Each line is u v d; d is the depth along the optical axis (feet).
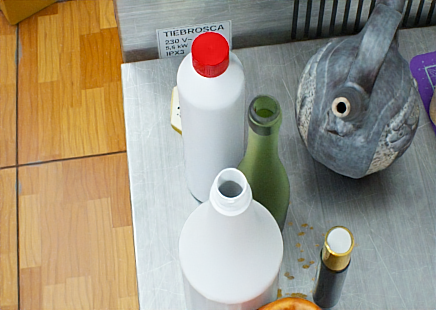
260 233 2.236
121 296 5.898
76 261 6.025
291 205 2.907
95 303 5.876
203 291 2.275
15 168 6.387
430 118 3.051
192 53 2.339
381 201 2.907
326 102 2.651
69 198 6.261
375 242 2.836
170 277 2.791
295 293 2.758
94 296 5.900
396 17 2.471
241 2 3.053
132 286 5.932
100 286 5.934
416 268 2.789
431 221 2.868
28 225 6.163
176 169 2.979
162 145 3.025
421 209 2.890
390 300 2.739
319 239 2.846
